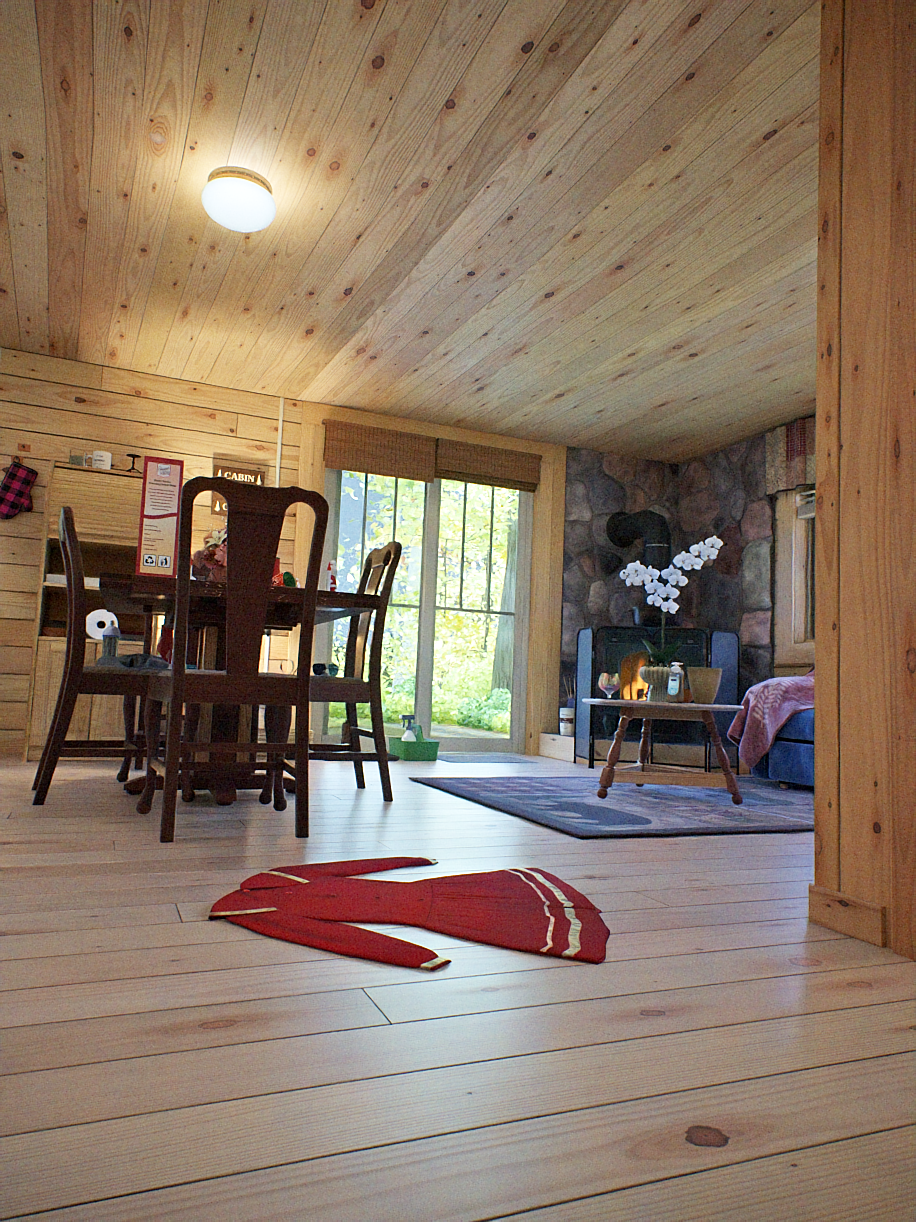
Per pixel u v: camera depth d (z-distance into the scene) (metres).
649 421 5.271
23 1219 0.692
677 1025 1.146
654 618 5.185
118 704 4.180
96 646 4.583
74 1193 0.727
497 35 2.219
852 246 1.756
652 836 2.647
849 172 1.779
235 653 2.425
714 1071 1.012
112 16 2.219
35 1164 0.767
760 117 2.489
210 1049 1.011
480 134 2.613
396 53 2.297
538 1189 0.759
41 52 2.361
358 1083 0.941
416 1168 0.783
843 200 1.788
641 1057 1.040
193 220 3.178
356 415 5.271
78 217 3.198
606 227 3.100
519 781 3.940
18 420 4.532
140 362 4.651
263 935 1.461
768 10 2.108
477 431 5.603
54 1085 0.911
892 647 1.575
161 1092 0.904
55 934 1.423
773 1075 1.014
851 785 1.656
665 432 5.478
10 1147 0.793
